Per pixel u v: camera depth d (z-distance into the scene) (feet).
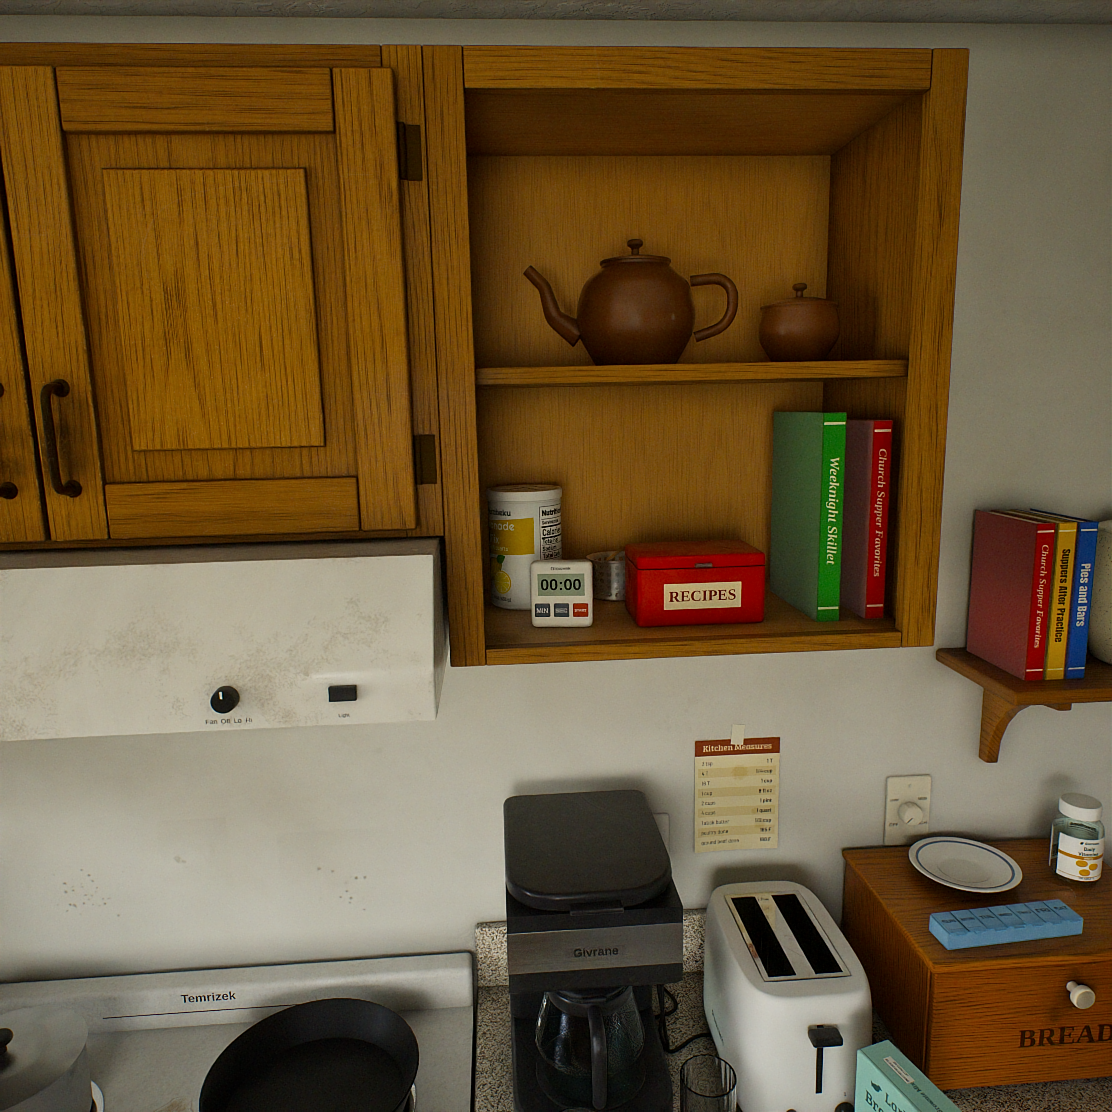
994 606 3.880
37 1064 3.324
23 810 3.990
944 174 2.797
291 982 4.056
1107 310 3.952
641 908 3.147
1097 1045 3.559
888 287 3.226
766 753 4.215
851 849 4.349
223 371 2.685
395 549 2.687
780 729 4.203
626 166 3.663
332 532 2.801
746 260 3.771
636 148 3.548
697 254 3.751
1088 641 3.980
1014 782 4.351
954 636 4.184
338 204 2.645
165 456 2.740
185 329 2.654
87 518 2.725
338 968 4.137
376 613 2.501
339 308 2.700
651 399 3.848
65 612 2.454
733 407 3.883
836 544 3.185
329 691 2.423
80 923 4.110
